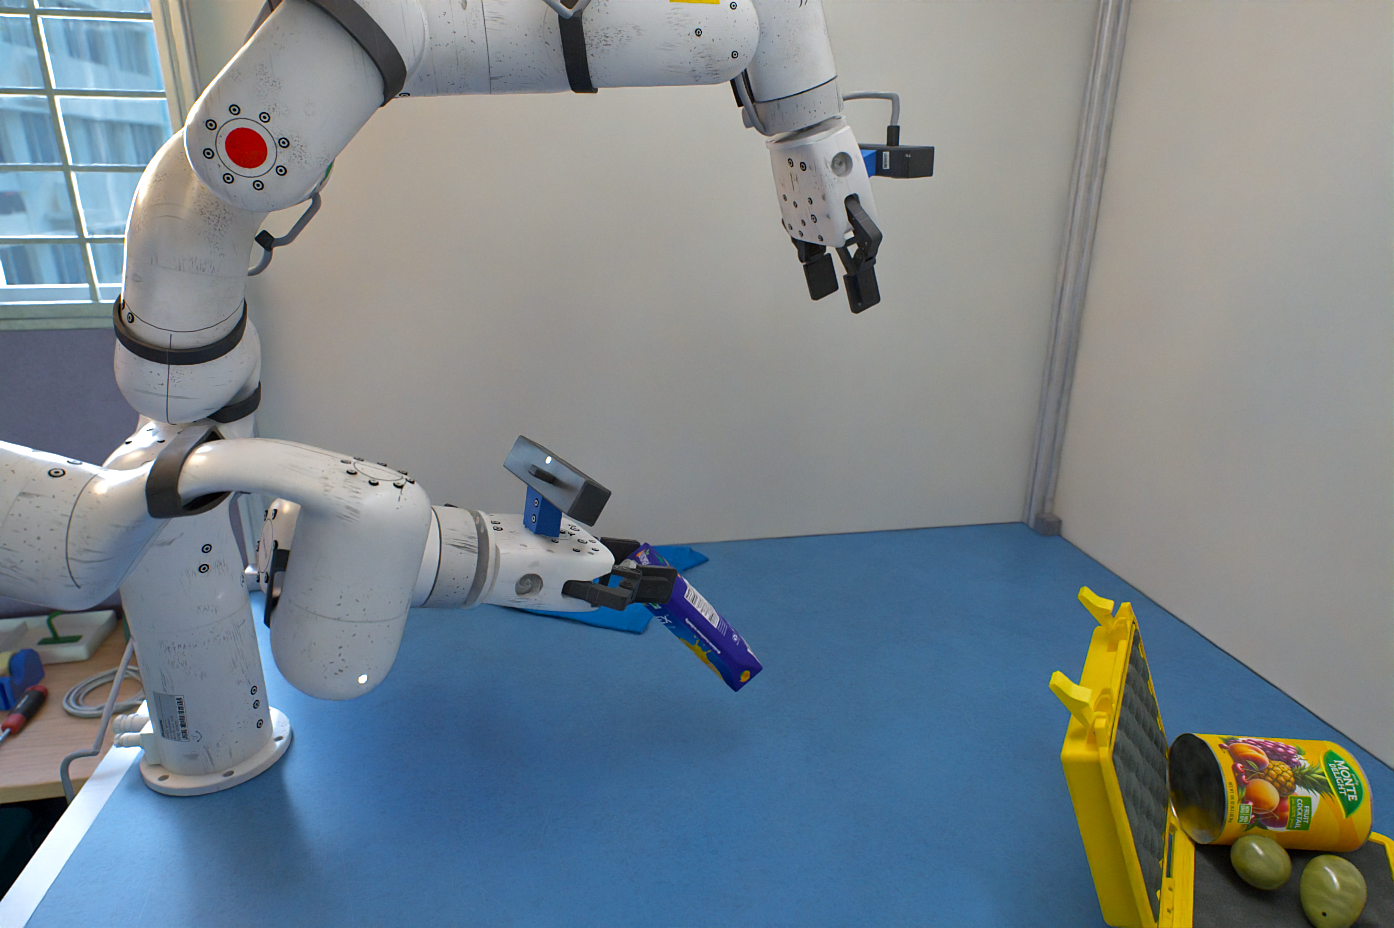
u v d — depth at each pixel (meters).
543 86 0.694
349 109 0.598
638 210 1.122
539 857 0.706
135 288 0.658
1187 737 0.648
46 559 0.471
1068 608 1.111
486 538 0.638
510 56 0.670
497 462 1.198
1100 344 1.213
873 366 1.250
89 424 1.549
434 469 1.186
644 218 1.127
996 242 1.222
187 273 0.658
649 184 1.114
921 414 1.288
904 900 0.668
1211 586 1.032
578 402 1.191
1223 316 0.993
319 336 1.104
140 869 0.690
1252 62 0.937
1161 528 1.111
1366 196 0.817
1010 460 1.341
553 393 1.181
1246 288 0.959
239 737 0.790
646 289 1.157
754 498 1.285
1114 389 1.188
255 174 0.592
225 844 0.716
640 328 1.173
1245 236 0.957
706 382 1.214
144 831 0.729
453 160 1.065
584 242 1.123
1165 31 1.061
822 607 1.107
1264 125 0.926
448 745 0.839
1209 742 0.625
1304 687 0.911
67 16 1.361
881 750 0.838
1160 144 1.079
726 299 1.181
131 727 0.814
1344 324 0.845
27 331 1.482
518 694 0.921
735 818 0.749
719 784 0.790
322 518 0.490
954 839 0.729
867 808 0.763
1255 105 0.936
